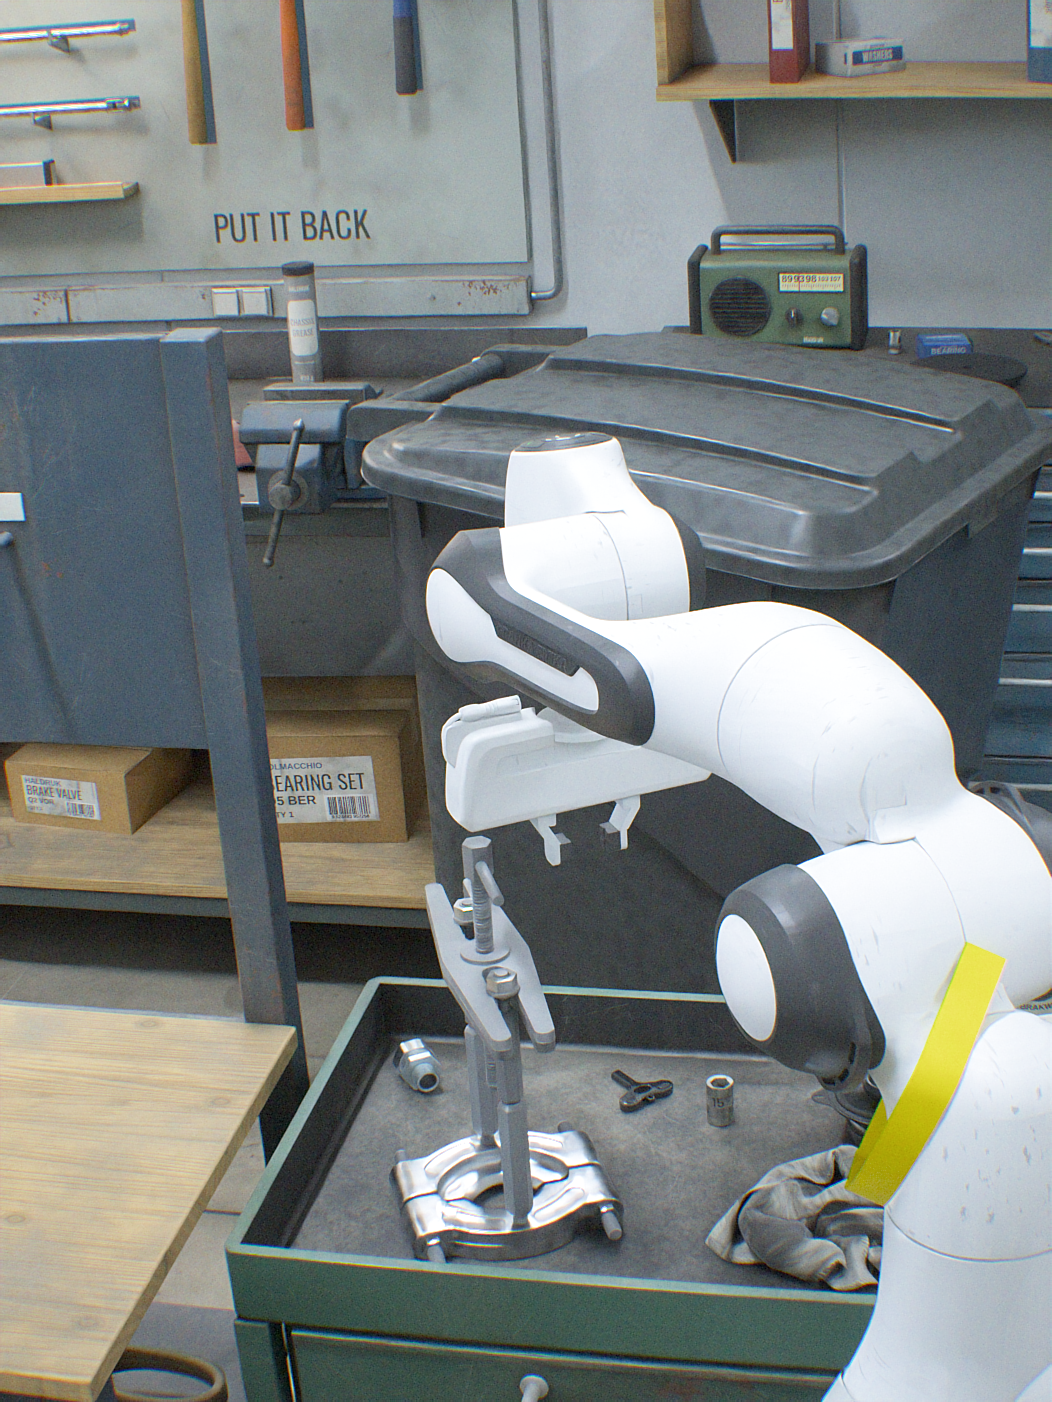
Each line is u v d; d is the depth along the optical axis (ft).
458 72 12.197
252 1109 6.078
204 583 5.924
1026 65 11.443
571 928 8.807
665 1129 6.292
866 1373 3.927
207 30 12.376
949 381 8.861
